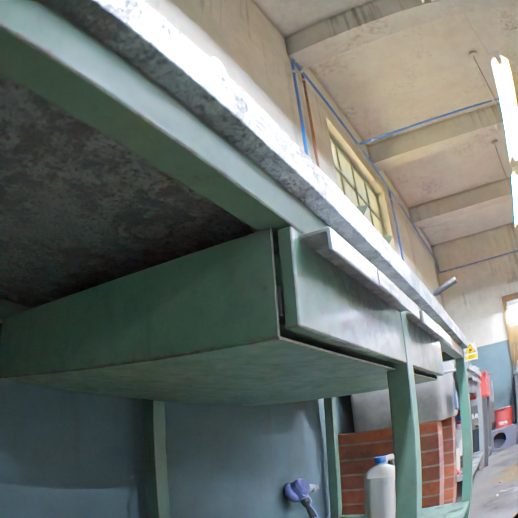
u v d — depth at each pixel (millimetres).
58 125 324
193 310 455
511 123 2490
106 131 281
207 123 342
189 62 295
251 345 410
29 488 687
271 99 2321
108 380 631
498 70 2088
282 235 427
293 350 448
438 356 1010
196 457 1142
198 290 459
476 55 2931
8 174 377
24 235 499
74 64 225
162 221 493
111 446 916
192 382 667
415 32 2817
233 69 2007
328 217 507
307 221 465
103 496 841
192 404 1195
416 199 5255
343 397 2121
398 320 712
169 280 488
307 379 711
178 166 327
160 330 473
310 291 425
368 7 2567
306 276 426
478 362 5710
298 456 1606
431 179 4818
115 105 258
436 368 952
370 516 1298
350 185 3534
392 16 2459
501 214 5714
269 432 1483
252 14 2485
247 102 362
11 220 461
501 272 5890
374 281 509
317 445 1761
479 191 4966
